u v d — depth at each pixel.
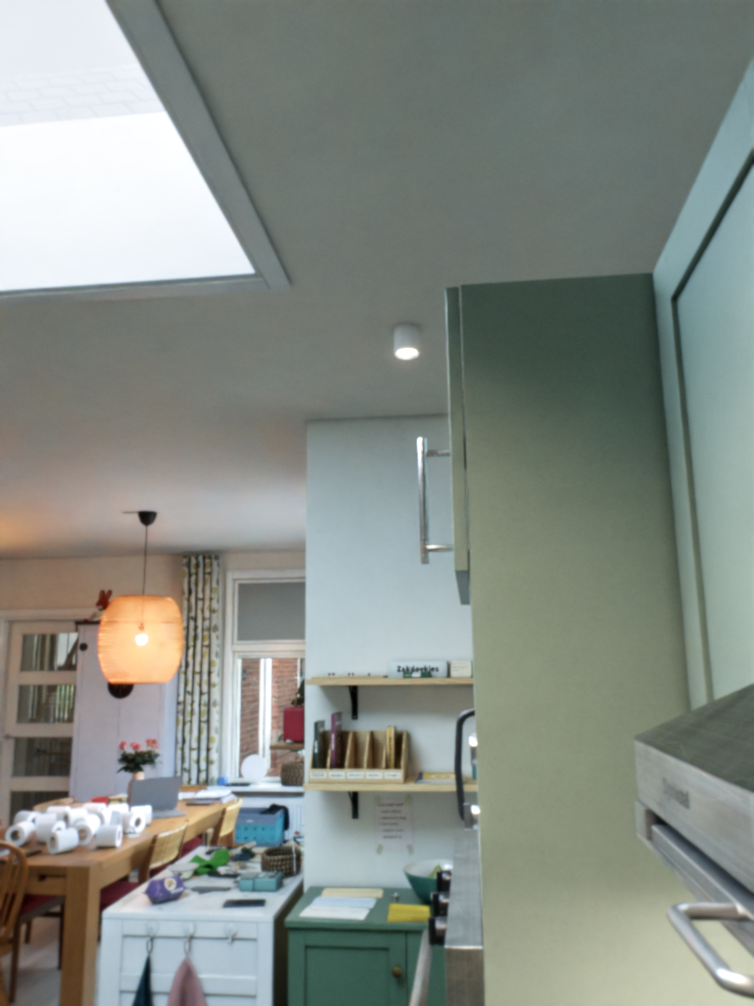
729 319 0.779
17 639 7.561
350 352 2.697
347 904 2.794
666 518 0.986
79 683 6.856
